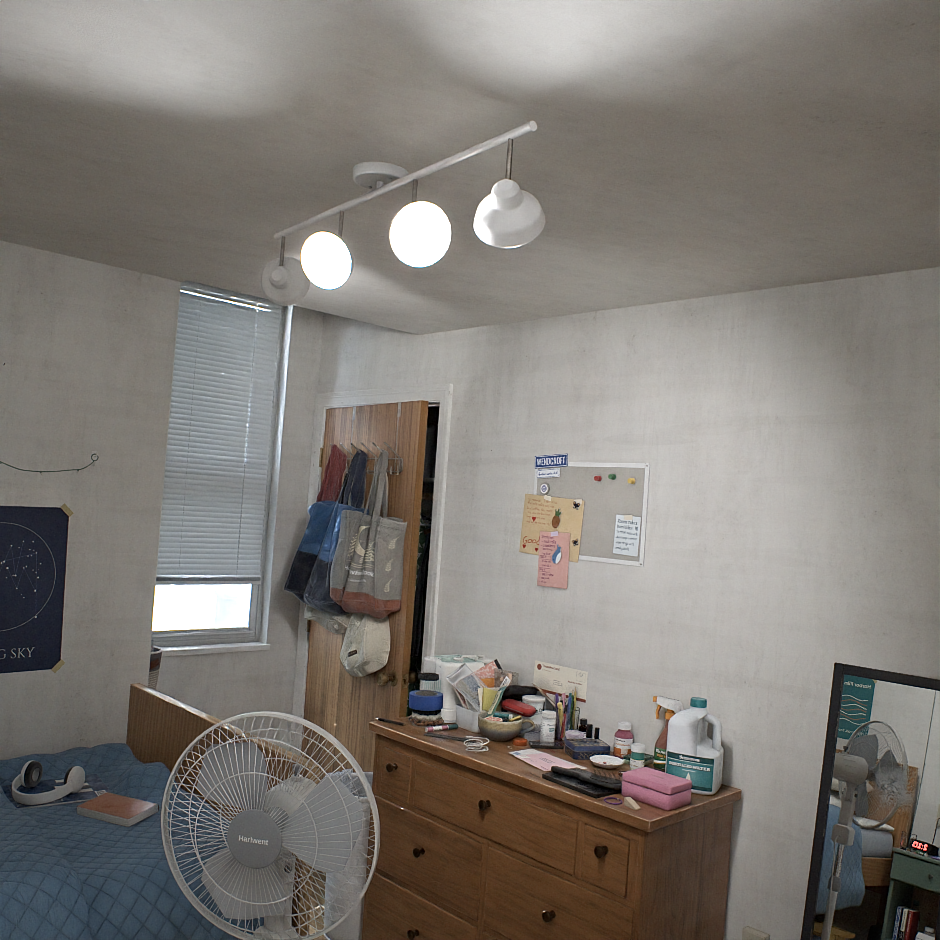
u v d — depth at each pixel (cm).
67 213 240.6
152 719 284.4
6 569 275.5
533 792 258.6
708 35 130.5
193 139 183.8
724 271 254.5
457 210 218.4
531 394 335.3
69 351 287.9
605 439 308.9
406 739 297.2
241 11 132.6
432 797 288.1
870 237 214.9
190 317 392.6
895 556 236.3
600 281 275.7
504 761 274.2
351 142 180.5
